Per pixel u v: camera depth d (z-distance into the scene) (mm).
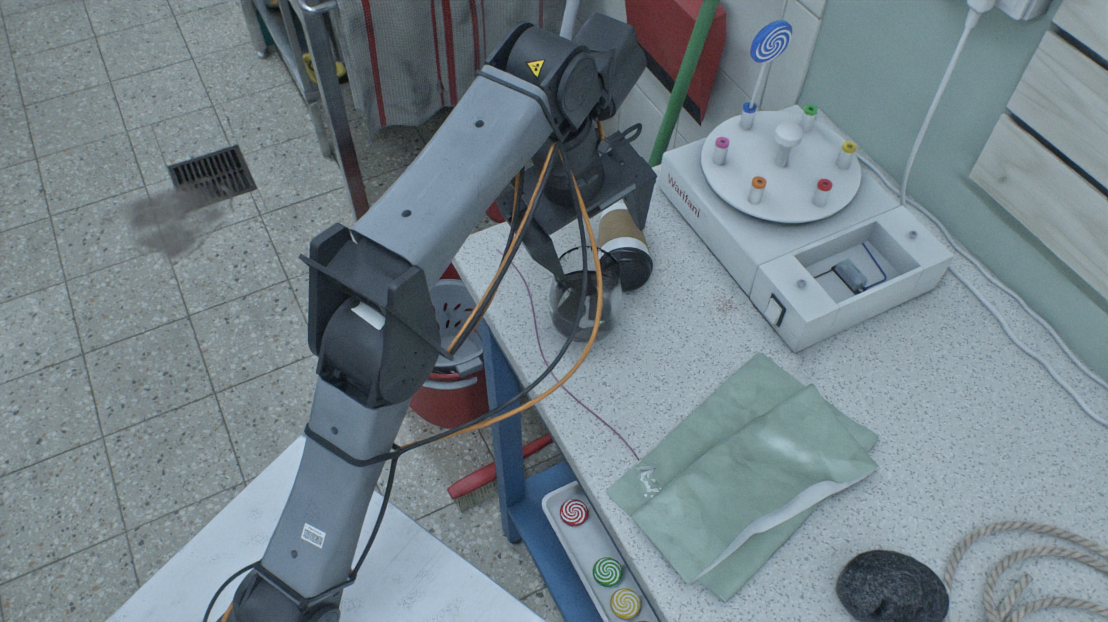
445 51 1667
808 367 982
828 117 1231
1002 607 814
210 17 2858
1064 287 978
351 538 715
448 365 1711
